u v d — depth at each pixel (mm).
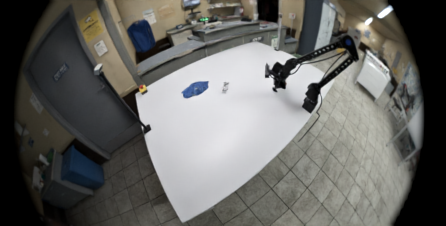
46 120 449
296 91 840
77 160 889
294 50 2742
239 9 2961
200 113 814
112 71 943
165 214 1037
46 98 407
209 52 1563
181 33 2604
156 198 1160
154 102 955
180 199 496
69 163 707
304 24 2080
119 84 1082
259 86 913
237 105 818
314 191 971
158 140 720
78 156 945
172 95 974
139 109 932
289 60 624
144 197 1162
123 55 945
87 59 698
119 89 1115
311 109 675
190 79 1083
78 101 836
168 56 1304
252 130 688
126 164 1460
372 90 1437
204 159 617
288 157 1298
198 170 583
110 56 834
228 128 717
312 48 2337
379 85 1155
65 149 820
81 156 1012
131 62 1108
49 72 342
